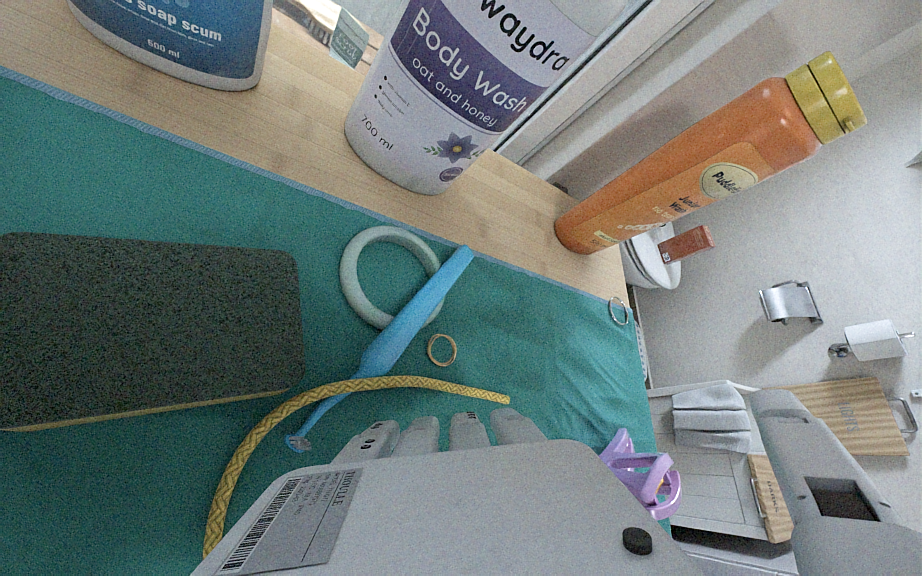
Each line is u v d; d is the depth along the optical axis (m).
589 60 0.360
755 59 0.298
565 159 0.413
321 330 0.203
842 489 0.075
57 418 0.115
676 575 0.051
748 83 0.318
